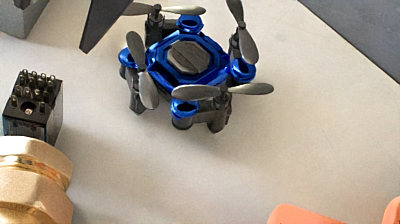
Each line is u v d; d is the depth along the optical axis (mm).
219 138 473
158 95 438
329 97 498
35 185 390
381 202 460
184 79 456
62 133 464
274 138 477
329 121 488
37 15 505
